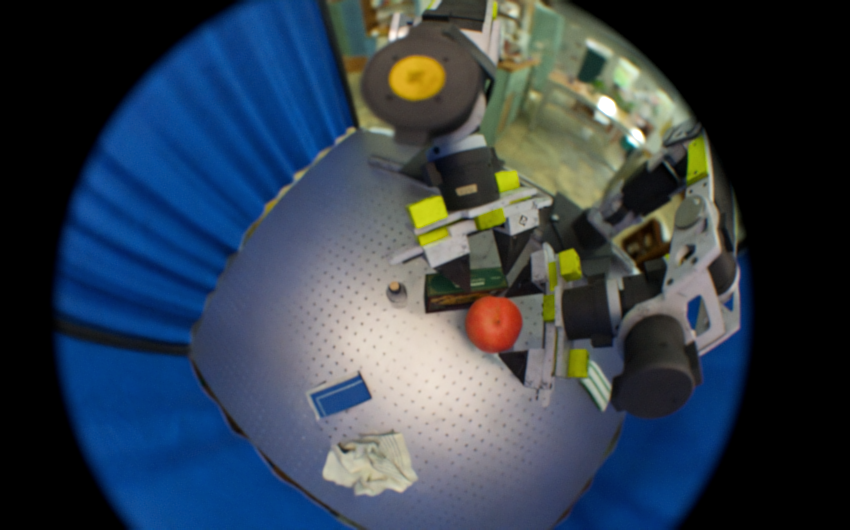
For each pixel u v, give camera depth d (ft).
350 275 1.504
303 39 0.567
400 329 1.392
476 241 1.490
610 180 4.331
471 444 1.187
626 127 2.085
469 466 1.149
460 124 0.305
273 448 1.256
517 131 5.174
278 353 1.420
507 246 0.666
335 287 1.493
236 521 0.542
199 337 1.522
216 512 0.494
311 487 1.171
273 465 1.446
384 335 1.391
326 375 1.361
